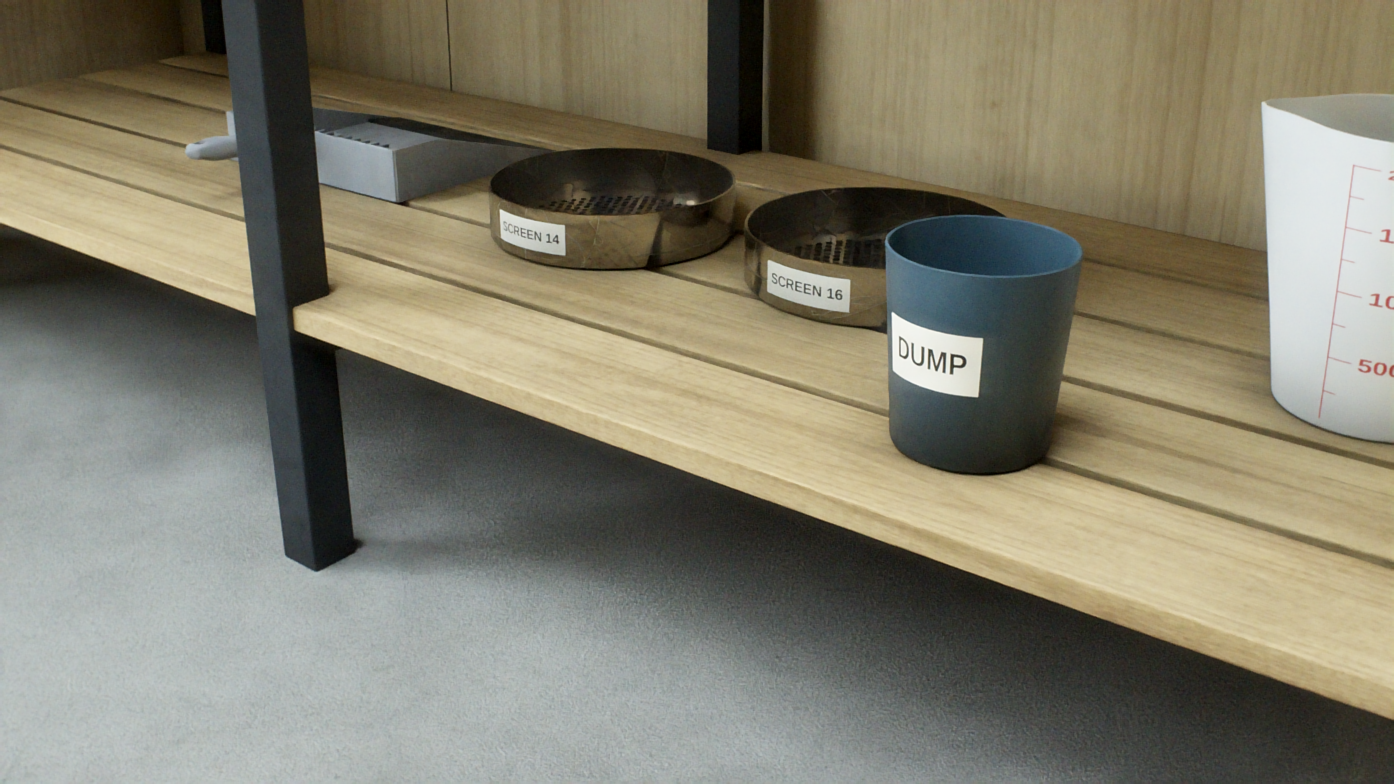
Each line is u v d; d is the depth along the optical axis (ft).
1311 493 2.624
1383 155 2.610
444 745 3.085
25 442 4.403
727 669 3.350
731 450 2.783
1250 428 2.902
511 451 4.375
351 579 3.699
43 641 3.417
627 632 3.489
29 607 3.553
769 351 3.234
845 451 2.781
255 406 4.659
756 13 4.661
